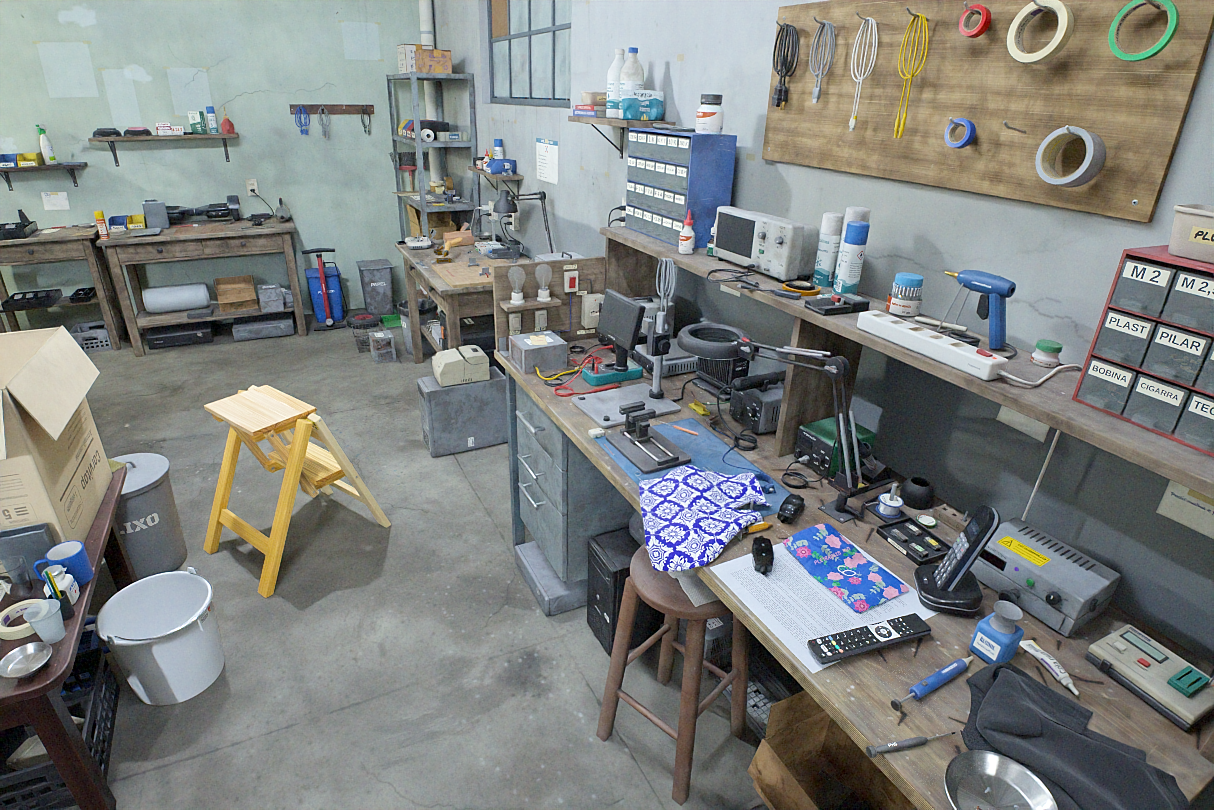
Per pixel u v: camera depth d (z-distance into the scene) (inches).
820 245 62.54
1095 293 46.14
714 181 75.94
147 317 175.41
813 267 65.46
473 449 131.24
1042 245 48.96
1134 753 34.82
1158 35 39.10
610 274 91.50
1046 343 46.00
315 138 187.62
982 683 39.05
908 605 45.83
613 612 79.91
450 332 128.16
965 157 52.64
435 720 73.89
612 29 99.88
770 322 79.29
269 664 79.96
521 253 148.84
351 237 203.39
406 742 71.11
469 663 81.74
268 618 87.07
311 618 87.49
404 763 68.77
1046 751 34.54
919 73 54.86
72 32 152.34
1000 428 54.79
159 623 79.35
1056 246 48.03
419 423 140.64
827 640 41.46
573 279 88.35
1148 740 35.69
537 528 92.40
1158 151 40.45
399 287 216.73
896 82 57.05
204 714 72.78
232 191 183.12
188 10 161.64
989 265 53.14
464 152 182.40
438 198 187.00
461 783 67.02
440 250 148.43
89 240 160.89
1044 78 45.90
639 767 69.50
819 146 66.52
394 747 70.47
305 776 66.73
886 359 64.53
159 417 138.82
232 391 152.09
